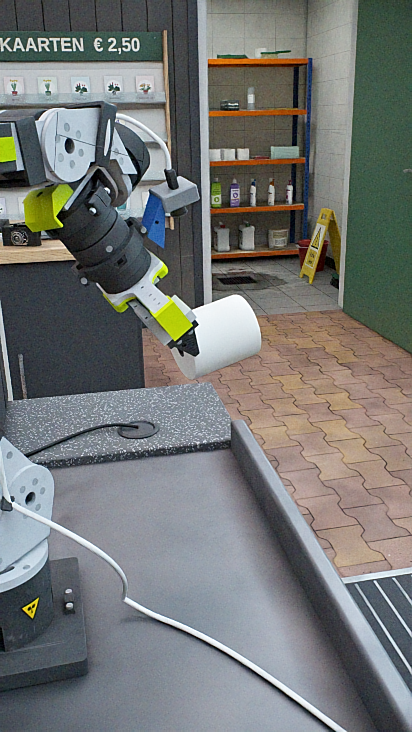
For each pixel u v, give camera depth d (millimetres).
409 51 3560
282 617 606
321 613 596
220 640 581
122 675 546
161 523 752
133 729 498
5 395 1008
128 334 2289
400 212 3813
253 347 712
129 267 610
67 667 540
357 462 2665
